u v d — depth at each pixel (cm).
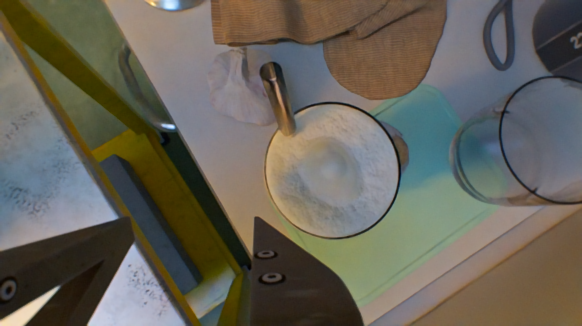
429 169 33.5
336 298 7.7
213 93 29.3
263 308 7.4
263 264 9.6
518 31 36.3
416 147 33.6
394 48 34.3
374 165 20.1
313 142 19.8
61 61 56.4
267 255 10.0
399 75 34.1
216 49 33.3
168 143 121.3
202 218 99.1
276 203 19.5
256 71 28.7
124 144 98.3
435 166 33.6
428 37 34.9
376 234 32.3
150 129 100.3
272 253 10.2
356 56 34.0
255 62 29.0
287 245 10.9
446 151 33.9
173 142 121.5
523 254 47.5
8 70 29.2
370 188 19.9
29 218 28.0
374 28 33.2
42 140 28.8
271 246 10.9
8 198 28.0
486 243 33.3
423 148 33.7
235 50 26.1
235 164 32.2
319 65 34.0
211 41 33.4
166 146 121.1
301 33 33.7
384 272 32.0
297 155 19.8
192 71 32.9
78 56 59.7
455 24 35.8
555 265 41.0
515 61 35.9
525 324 34.6
